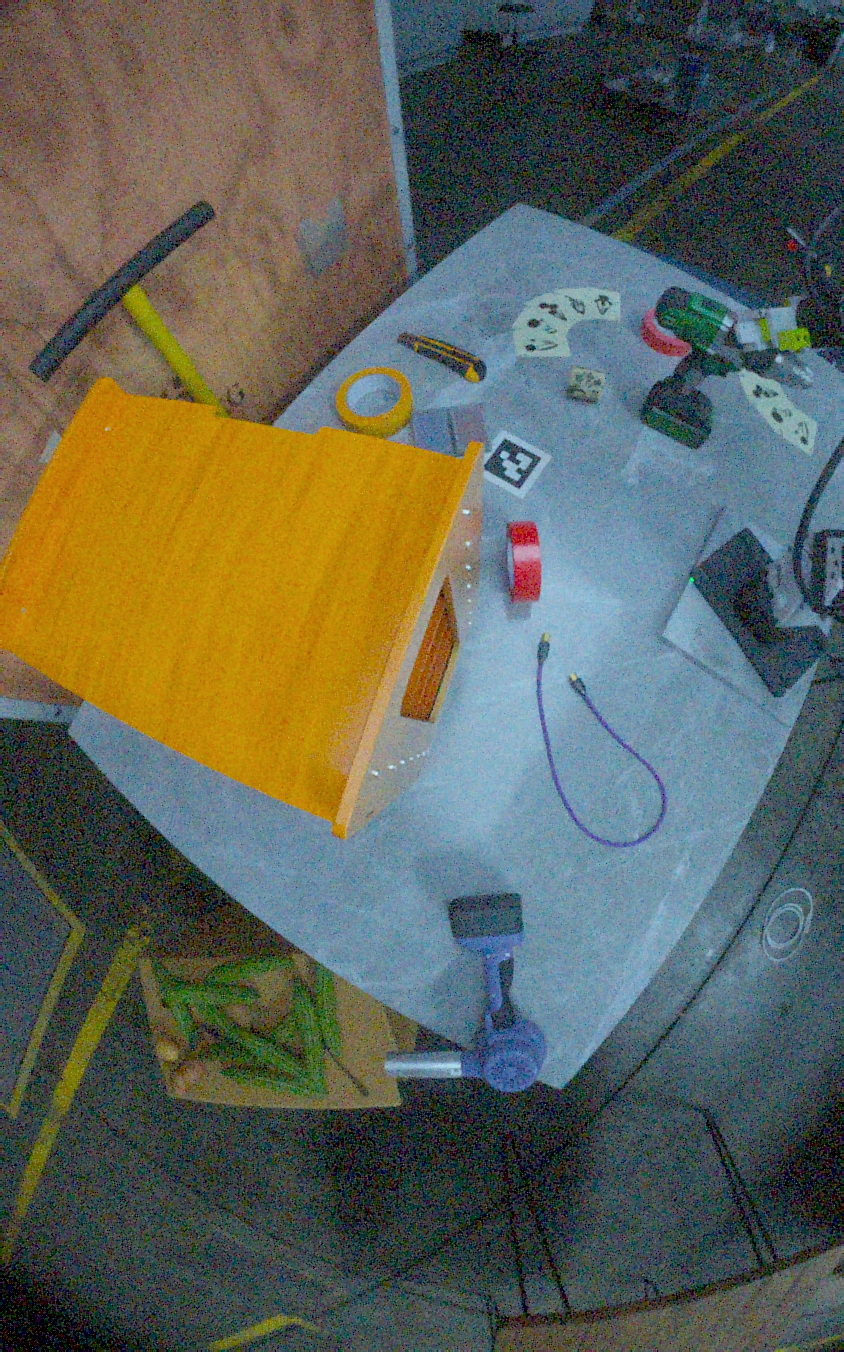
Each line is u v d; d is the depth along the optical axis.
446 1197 0.939
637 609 0.602
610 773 0.561
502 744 0.568
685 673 0.586
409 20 1.745
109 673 0.262
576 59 2.453
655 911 0.525
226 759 0.253
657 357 0.690
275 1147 0.970
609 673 0.586
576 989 0.504
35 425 0.405
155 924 1.137
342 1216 0.897
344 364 0.680
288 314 0.696
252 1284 0.722
